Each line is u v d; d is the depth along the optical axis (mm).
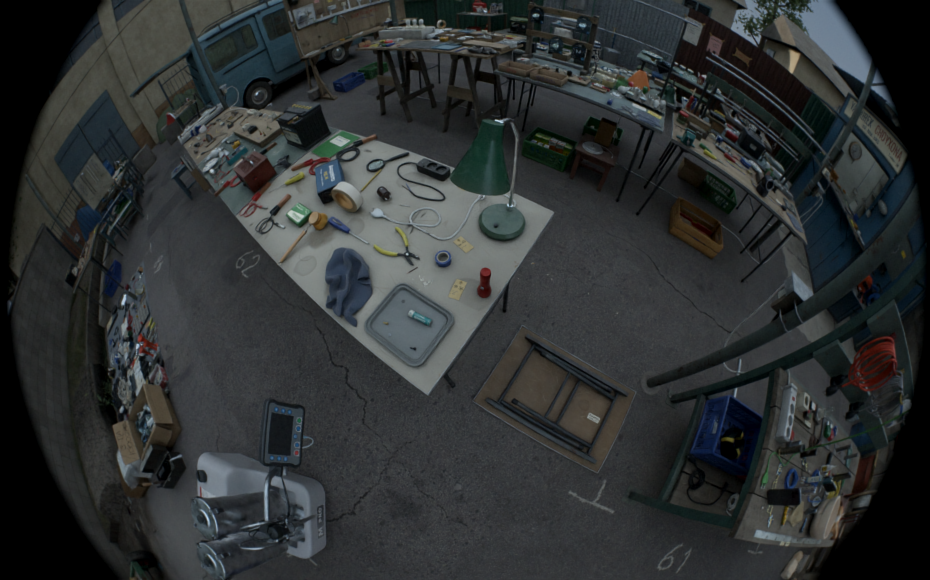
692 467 780
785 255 1688
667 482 797
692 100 1223
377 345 683
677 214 1696
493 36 1776
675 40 2332
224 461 809
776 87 1588
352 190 836
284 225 906
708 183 1886
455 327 705
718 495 671
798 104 1416
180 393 1195
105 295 1564
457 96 1975
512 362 1358
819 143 1436
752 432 741
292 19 1926
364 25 2803
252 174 963
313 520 835
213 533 356
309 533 774
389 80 2170
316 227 867
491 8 3230
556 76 1500
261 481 855
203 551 297
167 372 1258
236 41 2673
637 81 1550
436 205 916
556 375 1315
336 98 3084
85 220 2021
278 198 990
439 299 744
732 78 2124
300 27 2105
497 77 2041
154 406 925
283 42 2822
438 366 655
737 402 757
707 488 708
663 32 2363
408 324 708
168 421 960
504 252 815
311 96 3067
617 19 2639
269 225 913
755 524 277
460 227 861
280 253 841
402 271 790
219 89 1702
